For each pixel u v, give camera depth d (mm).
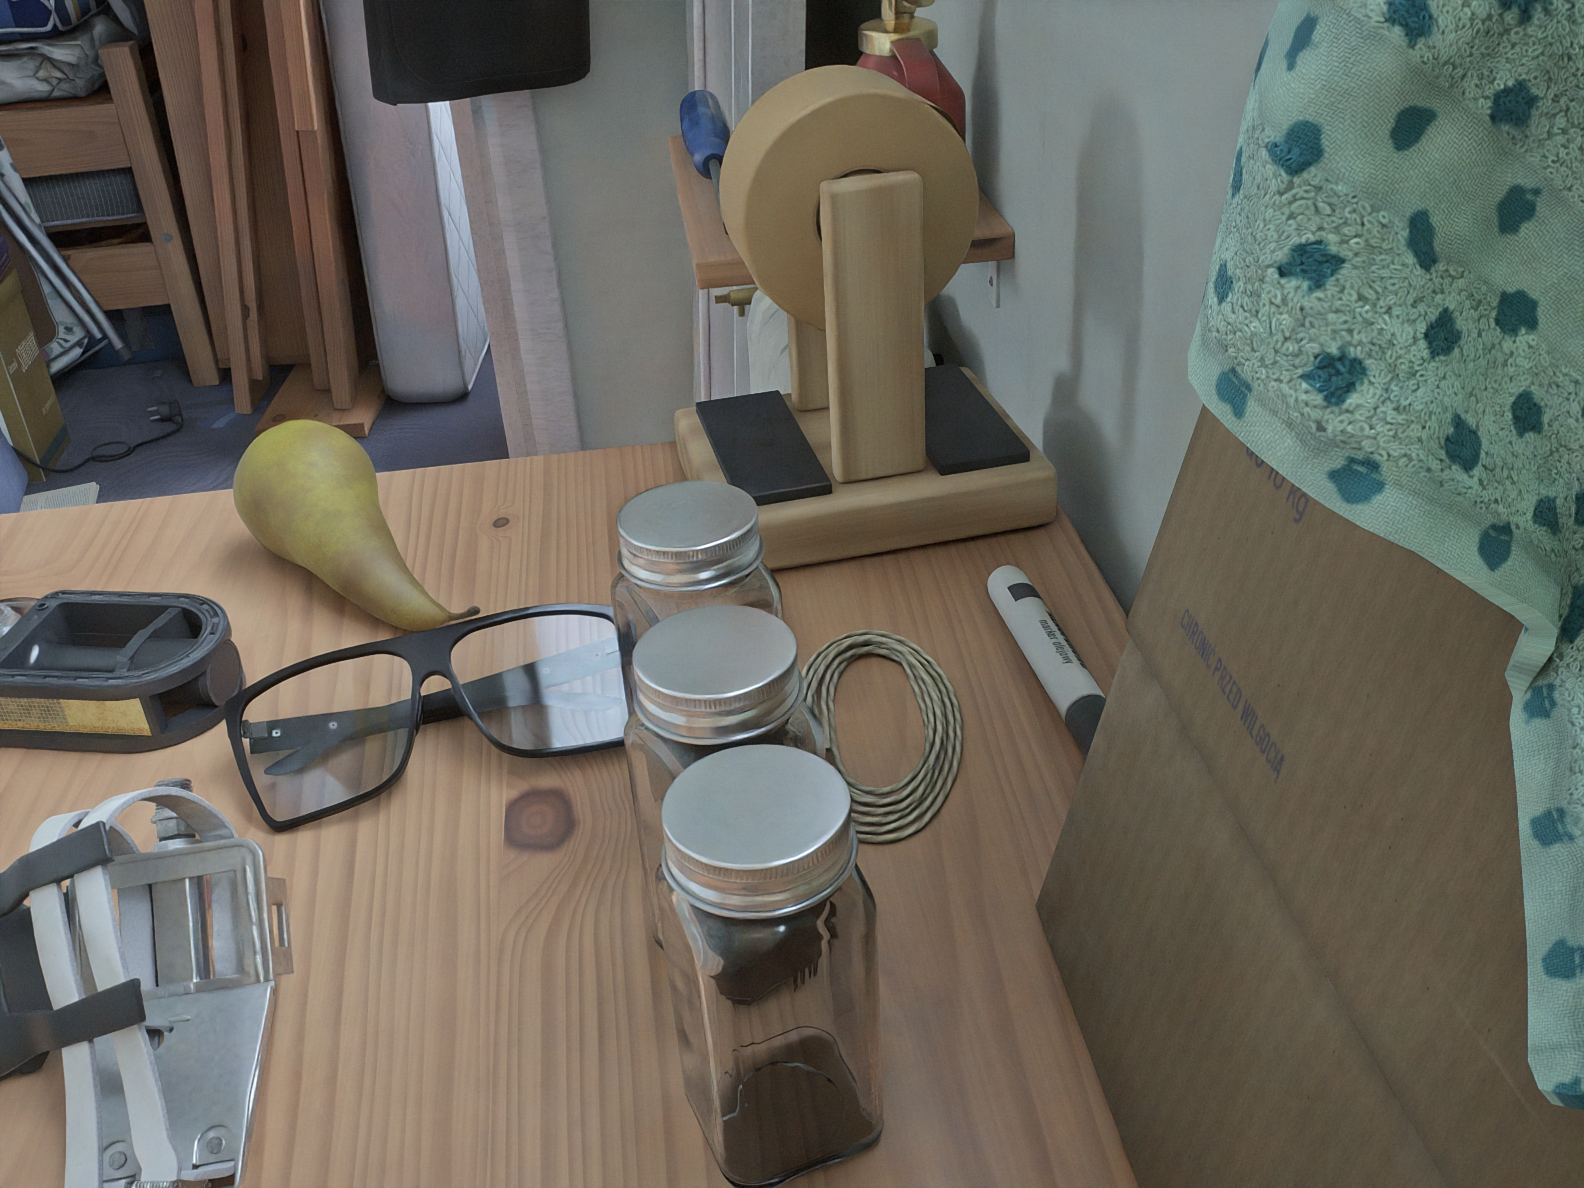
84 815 404
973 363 927
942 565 639
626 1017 435
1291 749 323
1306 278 212
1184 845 367
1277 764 328
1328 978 302
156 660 563
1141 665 401
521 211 1753
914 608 612
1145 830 389
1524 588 222
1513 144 206
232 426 2599
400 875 492
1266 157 213
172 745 560
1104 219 637
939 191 605
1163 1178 361
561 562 659
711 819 340
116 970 371
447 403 2629
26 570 680
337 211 2500
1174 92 539
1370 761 294
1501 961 252
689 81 1616
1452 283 215
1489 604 264
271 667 601
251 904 421
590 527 684
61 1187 394
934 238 615
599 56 1688
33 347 2467
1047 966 443
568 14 1593
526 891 483
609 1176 389
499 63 1621
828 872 338
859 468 639
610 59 1691
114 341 2540
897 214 585
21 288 2436
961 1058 416
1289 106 208
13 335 2392
